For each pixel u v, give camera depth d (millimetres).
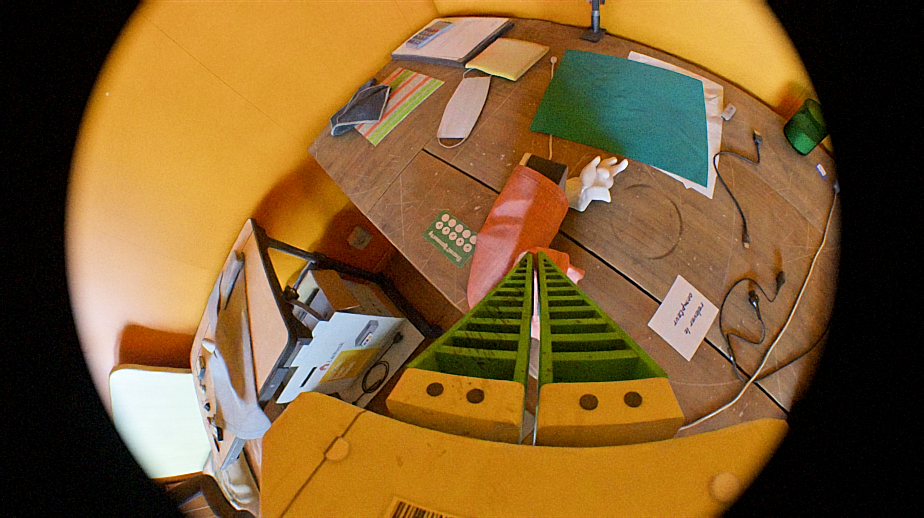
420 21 650
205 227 504
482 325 82
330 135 600
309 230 814
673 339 200
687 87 279
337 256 984
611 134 311
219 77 358
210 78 342
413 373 59
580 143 328
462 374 69
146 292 388
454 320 1039
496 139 385
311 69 525
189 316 540
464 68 491
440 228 364
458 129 414
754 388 126
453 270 335
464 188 374
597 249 273
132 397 299
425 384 55
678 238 234
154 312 422
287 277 831
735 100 233
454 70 501
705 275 205
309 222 797
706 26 213
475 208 355
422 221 381
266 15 351
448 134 421
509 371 63
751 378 131
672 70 301
